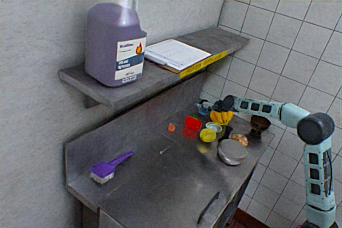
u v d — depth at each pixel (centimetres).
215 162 140.3
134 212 105.8
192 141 151.3
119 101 80.6
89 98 103.4
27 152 92.2
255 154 152.0
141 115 138.1
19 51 74.8
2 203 92.8
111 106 80.0
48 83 87.1
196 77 174.7
